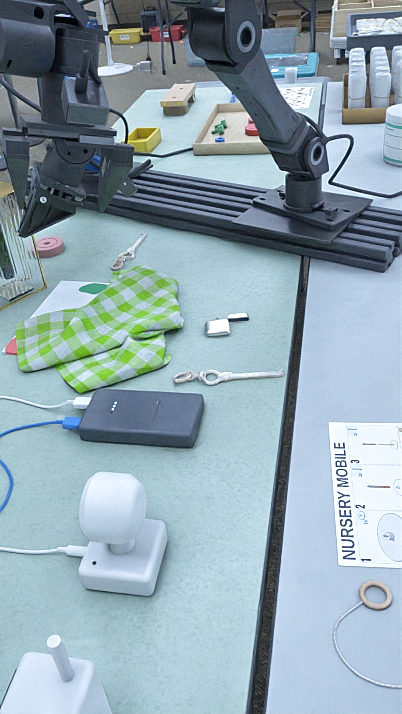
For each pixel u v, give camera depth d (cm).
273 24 727.0
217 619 56.5
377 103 165.3
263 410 78.6
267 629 133.7
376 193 124.3
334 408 77.8
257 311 97.2
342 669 52.0
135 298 99.8
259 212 115.6
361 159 146.2
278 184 138.1
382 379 81.6
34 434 78.6
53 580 61.2
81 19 67.1
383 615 55.5
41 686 42.7
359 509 65.0
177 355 89.6
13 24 62.6
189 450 74.1
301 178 109.5
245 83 89.3
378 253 101.9
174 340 92.7
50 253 117.9
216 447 74.1
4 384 87.5
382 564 59.5
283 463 171.8
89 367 87.2
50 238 121.2
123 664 53.9
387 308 94.9
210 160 154.3
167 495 68.7
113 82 557.5
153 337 92.4
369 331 90.4
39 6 64.1
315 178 109.4
